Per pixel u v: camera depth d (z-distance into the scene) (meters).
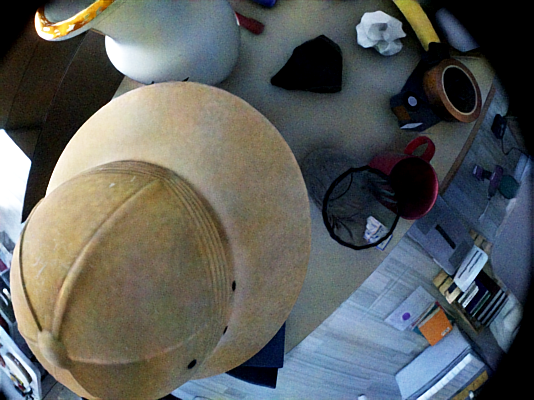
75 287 0.110
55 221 0.120
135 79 0.215
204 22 0.174
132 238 0.128
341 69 0.310
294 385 1.470
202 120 0.194
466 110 0.271
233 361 0.249
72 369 0.120
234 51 0.242
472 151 0.920
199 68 0.216
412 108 0.290
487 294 0.869
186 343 0.140
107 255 0.119
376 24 0.263
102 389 0.124
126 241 0.125
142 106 0.198
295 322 0.472
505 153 0.862
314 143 0.380
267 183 0.200
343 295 0.443
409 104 0.290
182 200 0.165
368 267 0.421
